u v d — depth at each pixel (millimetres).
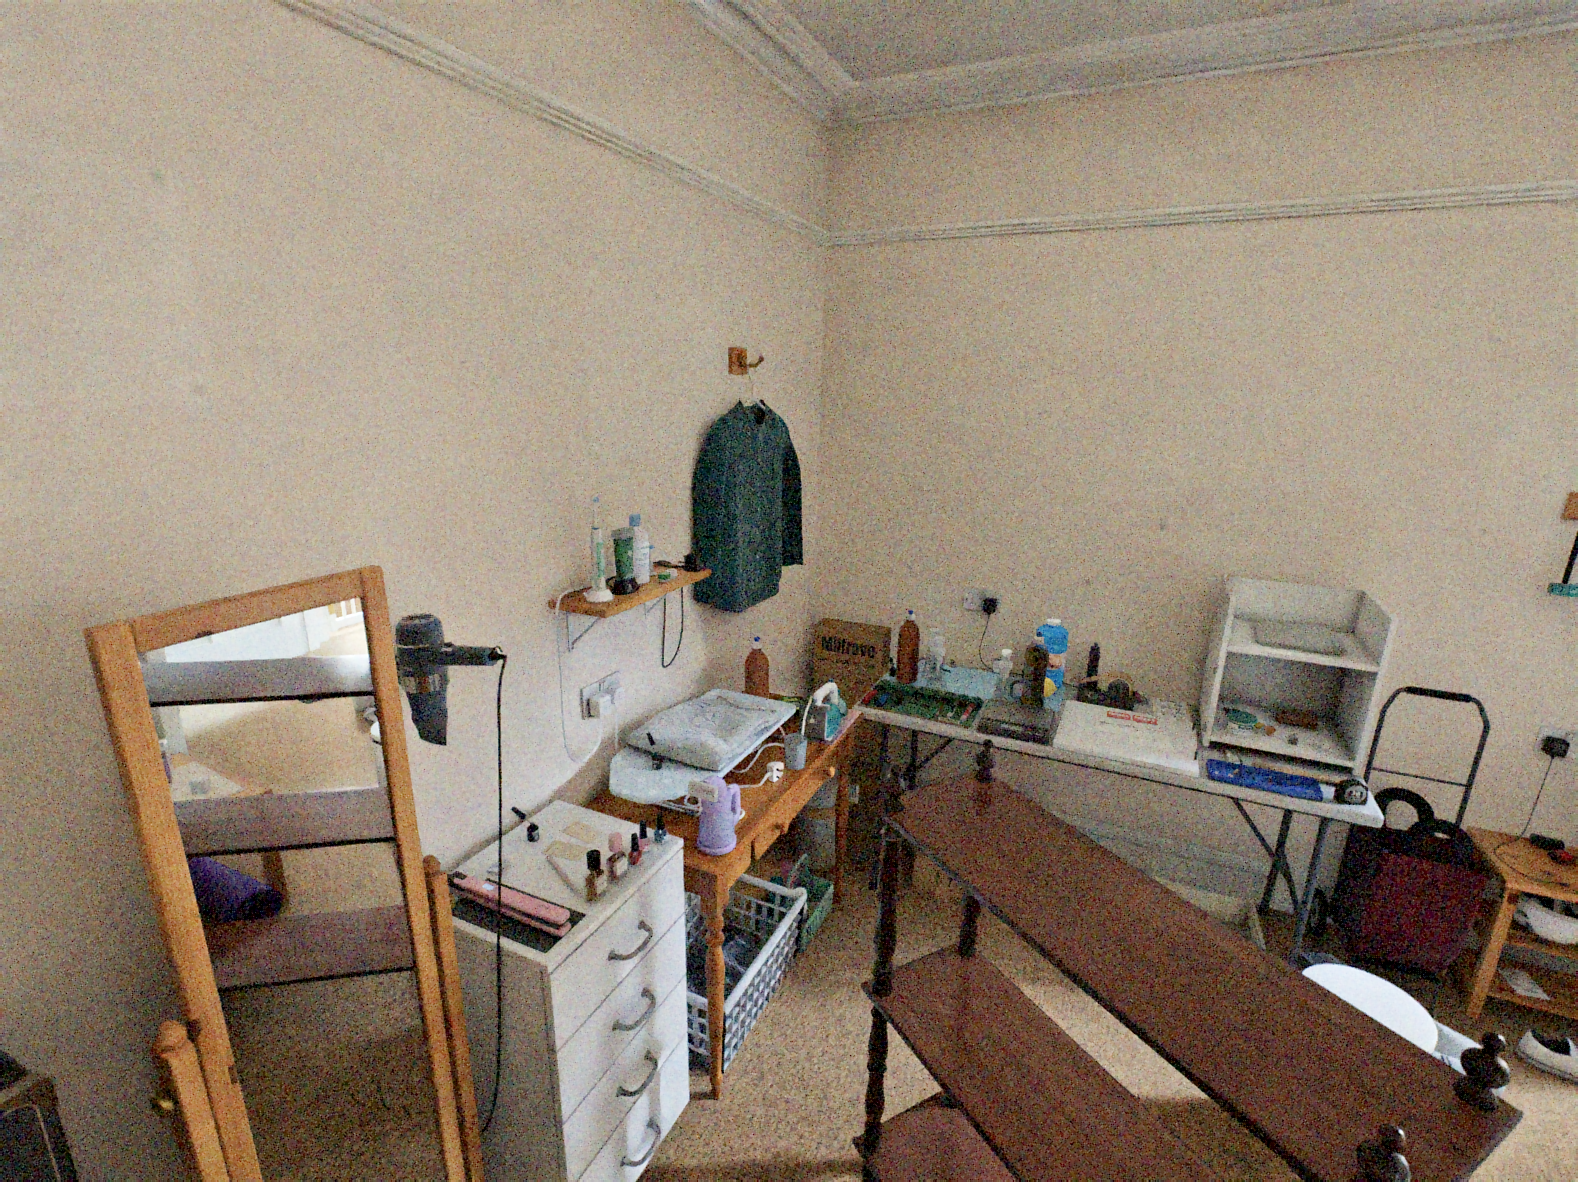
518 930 1357
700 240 2085
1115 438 2564
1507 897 2124
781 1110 1906
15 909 937
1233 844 2721
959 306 2677
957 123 2538
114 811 1018
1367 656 2141
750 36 2128
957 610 2954
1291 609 2405
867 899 2697
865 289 2805
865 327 2840
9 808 919
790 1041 2107
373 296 1251
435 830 1521
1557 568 2153
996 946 2483
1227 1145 1841
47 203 877
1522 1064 2082
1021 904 1141
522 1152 1458
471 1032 1433
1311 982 999
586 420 1763
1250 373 2354
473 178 1396
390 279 1274
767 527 2510
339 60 1151
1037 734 2320
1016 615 2858
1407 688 2273
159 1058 900
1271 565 2457
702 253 2102
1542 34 1914
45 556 918
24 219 862
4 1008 941
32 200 865
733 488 2250
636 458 1956
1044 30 2122
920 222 2665
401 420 1329
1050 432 2648
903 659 2734
